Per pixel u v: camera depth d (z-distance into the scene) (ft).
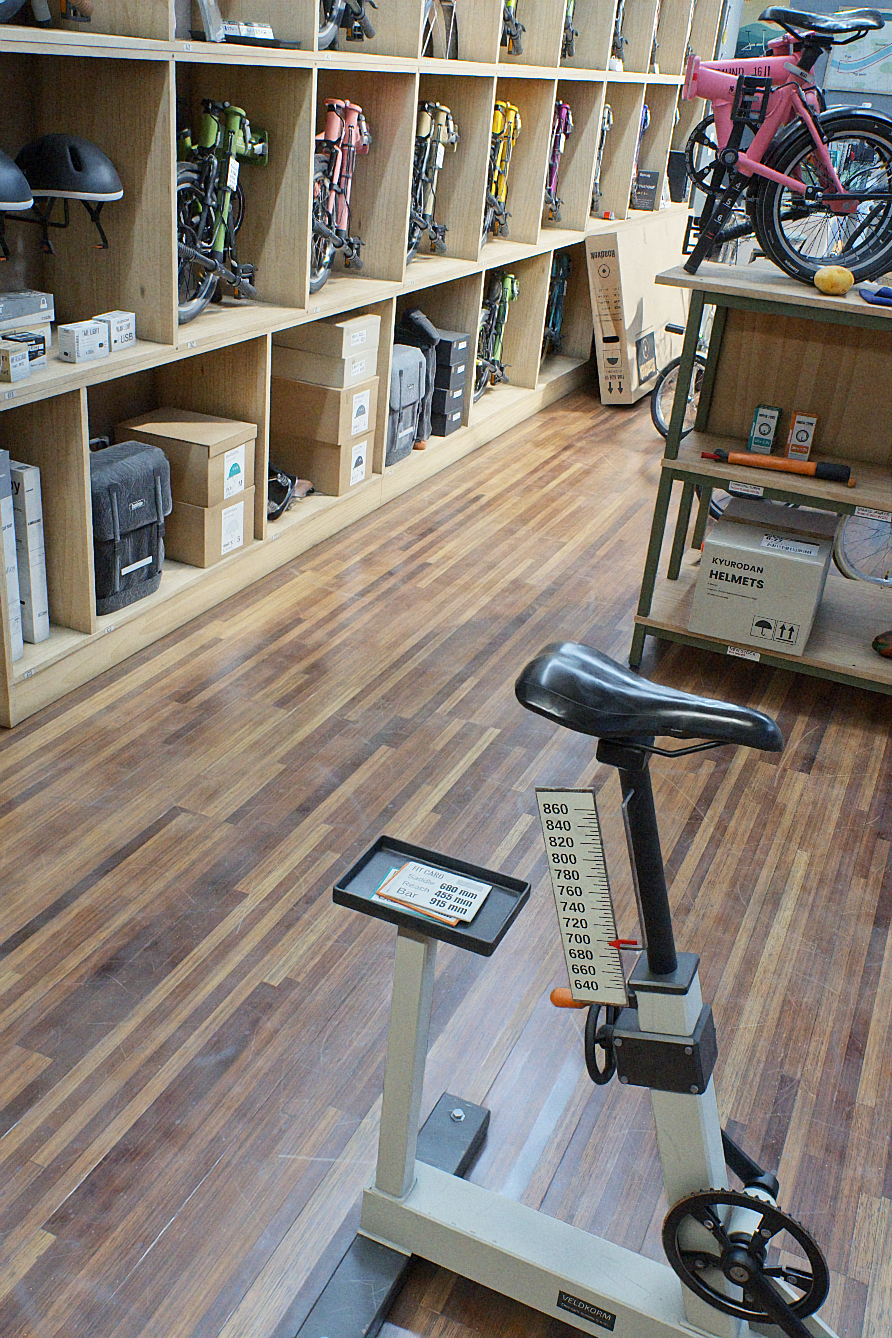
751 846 8.929
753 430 10.885
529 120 16.806
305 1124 6.317
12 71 9.611
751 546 10.517
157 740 9.562
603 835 8.895
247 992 7.143
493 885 4.904
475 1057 6.832
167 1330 5.278
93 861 8.129
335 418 13.332
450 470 16.312
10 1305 5.324
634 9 19.742
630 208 22.787
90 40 8.479
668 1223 4.799
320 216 13.263
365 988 7.253
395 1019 5.062
